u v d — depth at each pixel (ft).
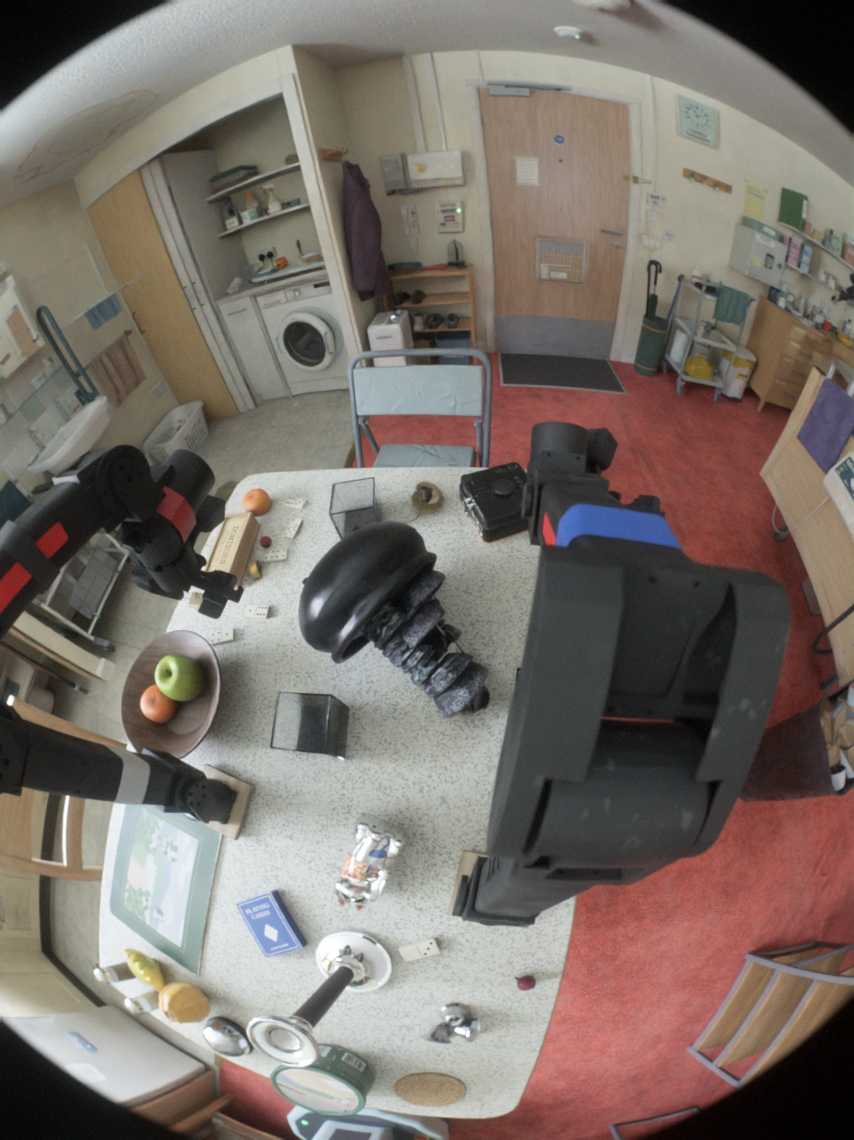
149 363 6.675
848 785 1.224
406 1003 0.811
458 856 1.212
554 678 0.301
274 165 4.534
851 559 2.133
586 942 2.166
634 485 5.323
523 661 0.392
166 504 0.992
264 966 0.919
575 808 0.300
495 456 6.037
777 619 0.246
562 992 1.835
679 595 0.306
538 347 8.007
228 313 6.283
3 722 0.445
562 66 1.934
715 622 0.328
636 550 0.395
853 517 1.912
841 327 3.917
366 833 1.146
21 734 0.492
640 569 0.309
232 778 1.434
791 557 4.102
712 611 0.301
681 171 3.231
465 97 3.114
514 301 7.121
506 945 0.947
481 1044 0.624
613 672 0.358
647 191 4.001
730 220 3.647
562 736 0.300
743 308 4.301
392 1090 0.434
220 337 6.550
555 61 1.857
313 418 7.506
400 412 3.477
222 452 7.383
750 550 4.327
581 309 6.903
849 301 2.881
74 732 1.789
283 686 1.733
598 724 0.292
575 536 0.460
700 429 5.999
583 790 0.307
